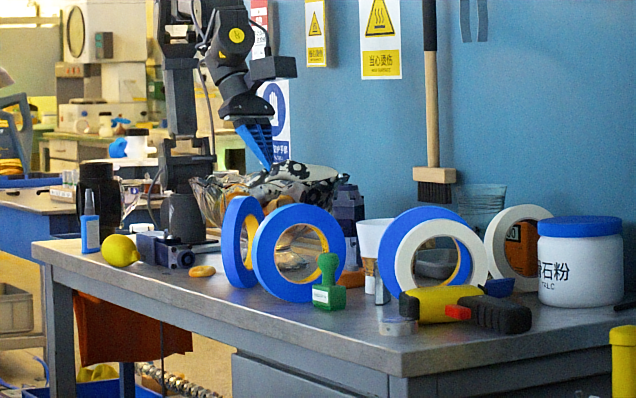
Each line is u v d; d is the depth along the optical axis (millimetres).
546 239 1839
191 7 2353
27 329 5609
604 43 1959
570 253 1806
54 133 9076
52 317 2715
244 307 1935
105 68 9244
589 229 1802
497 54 2184
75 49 9117
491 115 2198
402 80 2425
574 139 2018
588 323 1696
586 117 1994
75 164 8772
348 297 1982
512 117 2150
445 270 2095
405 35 2416
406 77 2414
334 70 2629
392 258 1856
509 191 2156
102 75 9293
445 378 1631
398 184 2437
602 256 1802
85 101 9000
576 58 2014
